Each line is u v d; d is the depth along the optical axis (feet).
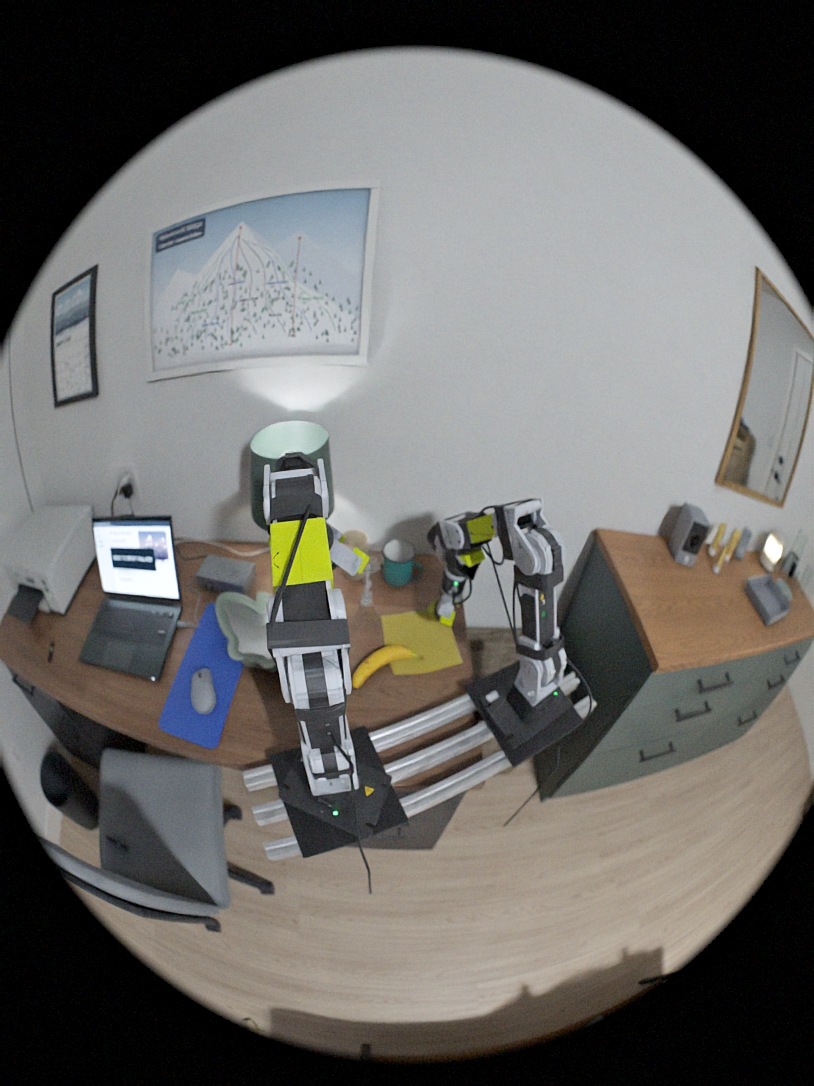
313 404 3.134
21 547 2.474
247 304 2.536
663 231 2.050
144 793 2.535
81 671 2.340
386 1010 2.195
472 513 2.872
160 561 2.912
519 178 2.003
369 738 2.411
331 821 1.940
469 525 2.582
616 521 3.871
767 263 1.743
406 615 3.369
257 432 2.948
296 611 1.303
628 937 2.694
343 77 1.280
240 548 3.752
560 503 3.743
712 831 3.634
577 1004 1.986
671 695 3.007
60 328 2.112
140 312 2.391
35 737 2.642
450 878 3.697
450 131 1.754
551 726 2.562
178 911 1.351
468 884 3.639
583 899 3.342
